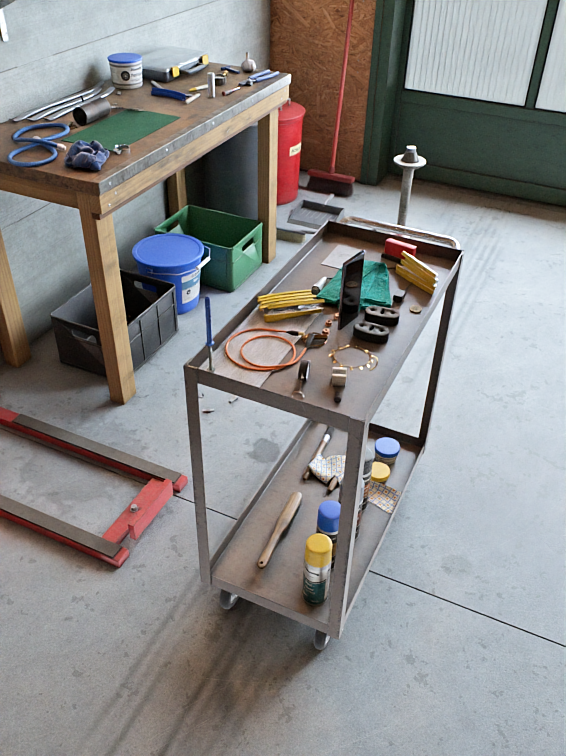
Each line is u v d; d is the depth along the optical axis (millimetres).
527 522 2166
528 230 3758
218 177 3421
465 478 2308
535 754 1621
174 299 2829
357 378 1431
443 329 1959
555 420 2545
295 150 3794
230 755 1605
